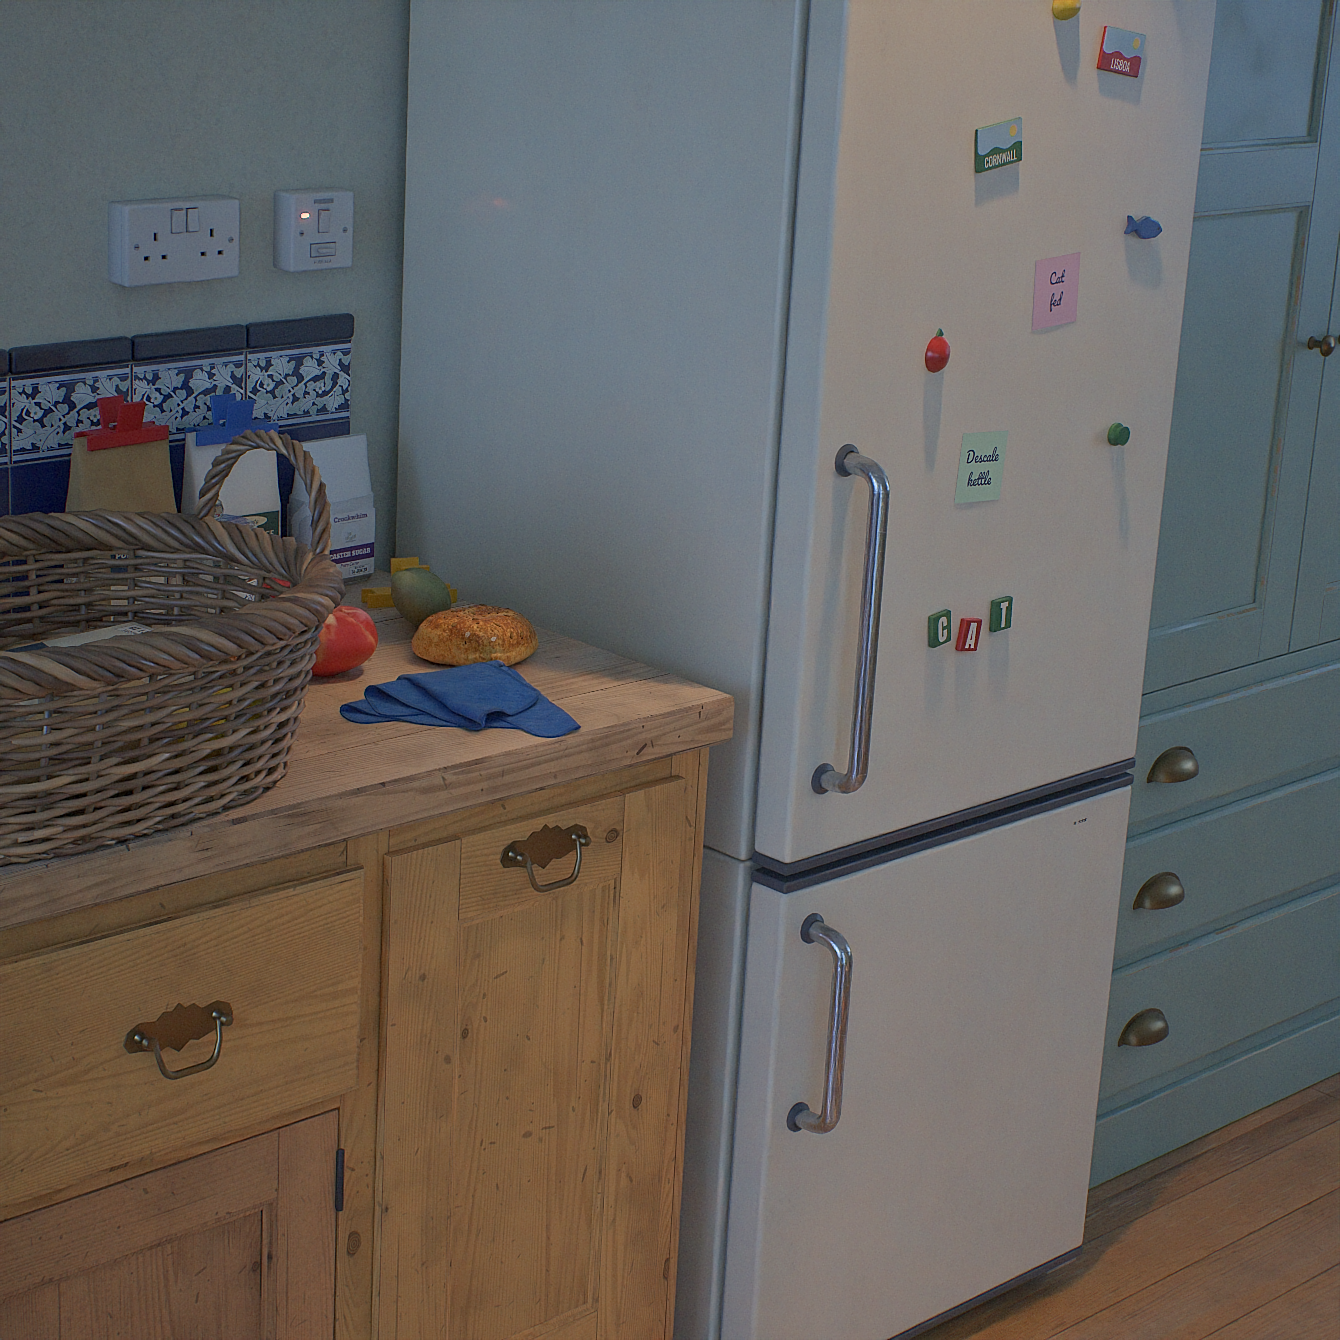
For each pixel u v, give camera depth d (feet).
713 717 9.508
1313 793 13.034
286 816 8.310
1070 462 10.309
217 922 8.255
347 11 10.364
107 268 9.922
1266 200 11.681
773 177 9.260
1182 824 12.345
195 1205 8.566
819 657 9.599
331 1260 9.024
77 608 8.930
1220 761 12.414
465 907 8.985
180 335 10.146
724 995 10.092
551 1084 9.501
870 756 9.924
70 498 9.763
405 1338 9.284
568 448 10.200
